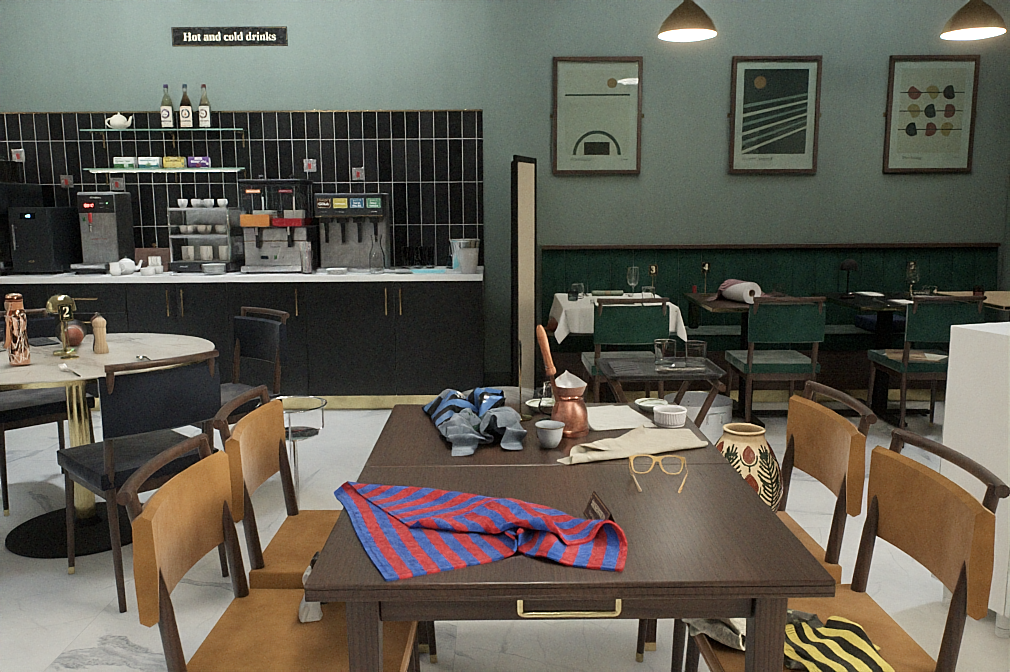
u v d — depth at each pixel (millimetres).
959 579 1517
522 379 5009
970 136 5841
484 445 2071
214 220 5796
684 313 5955
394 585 1320
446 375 5424
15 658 2499
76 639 2607
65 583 2994
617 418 2306
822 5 5728
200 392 2871
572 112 5815
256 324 4019
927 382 5587
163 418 2777
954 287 5960
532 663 2455
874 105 5834
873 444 4643
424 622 2497
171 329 5366
